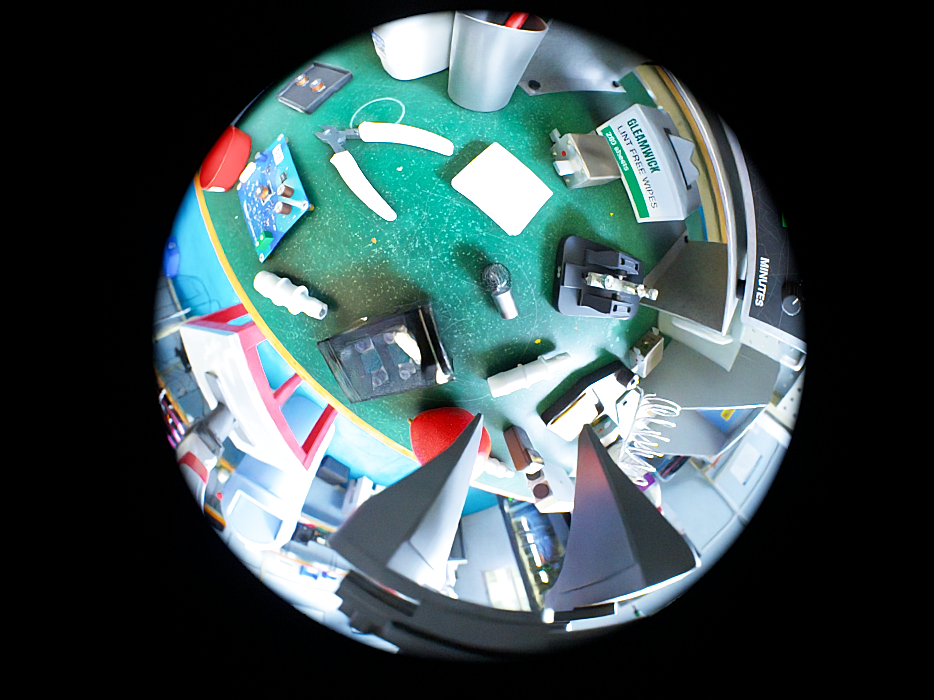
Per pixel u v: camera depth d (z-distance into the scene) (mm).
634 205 129
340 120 60
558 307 150
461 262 134
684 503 652
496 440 218
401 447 197
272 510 271
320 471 1067
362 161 86
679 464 749
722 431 155
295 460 229
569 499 203
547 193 112
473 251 132
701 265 123
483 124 89
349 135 66
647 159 76
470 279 140
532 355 177
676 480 905
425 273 132
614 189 124
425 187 107
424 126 83
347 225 105
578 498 59
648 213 119
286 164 57
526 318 161
